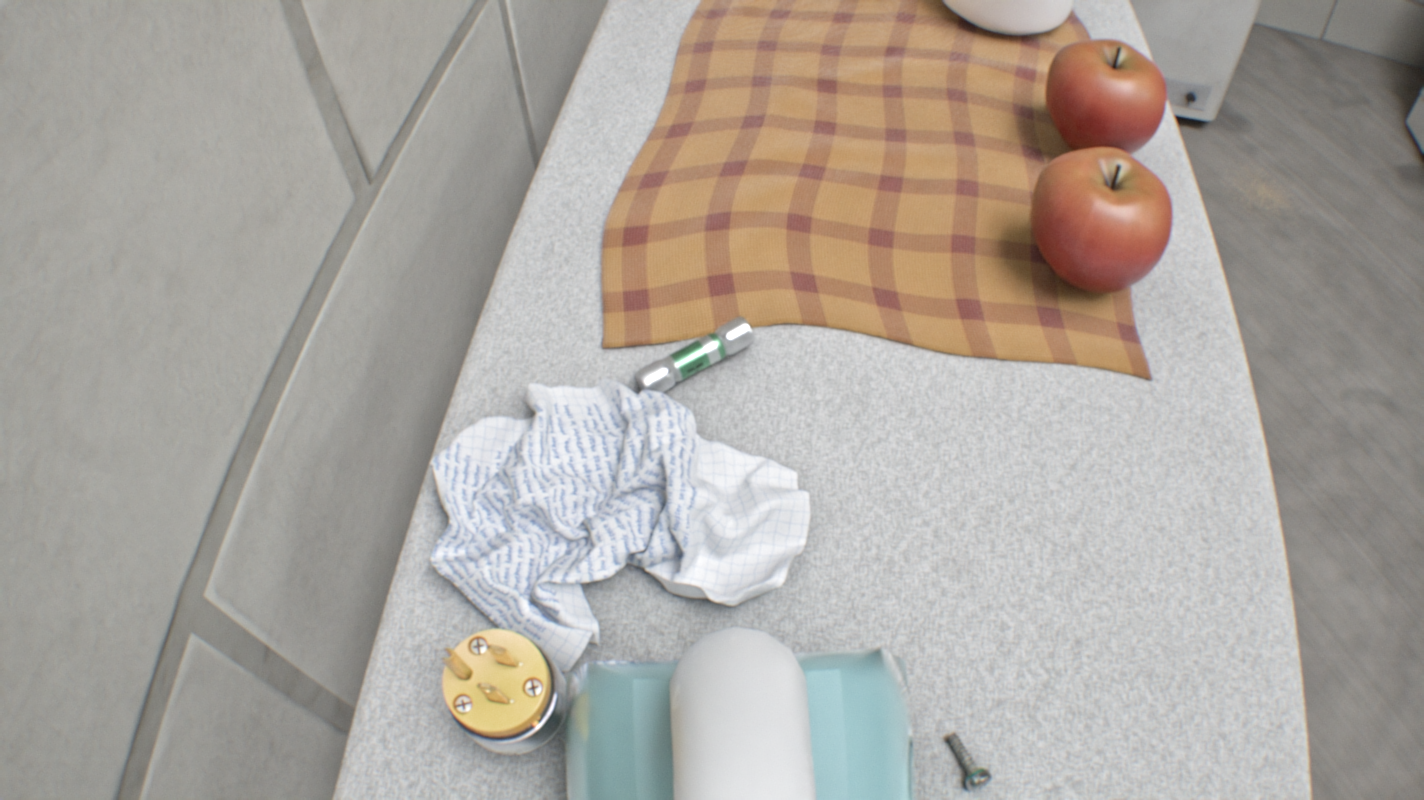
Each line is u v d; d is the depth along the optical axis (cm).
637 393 38.7
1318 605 118.3
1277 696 29.5
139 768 26.7
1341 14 203.2
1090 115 42.7
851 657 24.6
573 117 49.9
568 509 34.5
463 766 29.3
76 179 22.8
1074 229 36.8
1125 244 36.2
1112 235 36.2
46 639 22.2
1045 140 48.2
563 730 30.2
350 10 38.3
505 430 37.0
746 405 38.2
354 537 45.1
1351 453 134.0
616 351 40.0
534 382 39.1
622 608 33.0
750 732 17.0
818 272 42.4
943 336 40.0
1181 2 157.8
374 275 45.3
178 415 29.6
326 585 42.1
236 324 33.1
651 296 41.7
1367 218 168.9
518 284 42.5
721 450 36.1
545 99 70.1
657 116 49.7
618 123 49.4
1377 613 116.3
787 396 38.5
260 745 35.5
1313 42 211.7
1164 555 33.5
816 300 41.4
